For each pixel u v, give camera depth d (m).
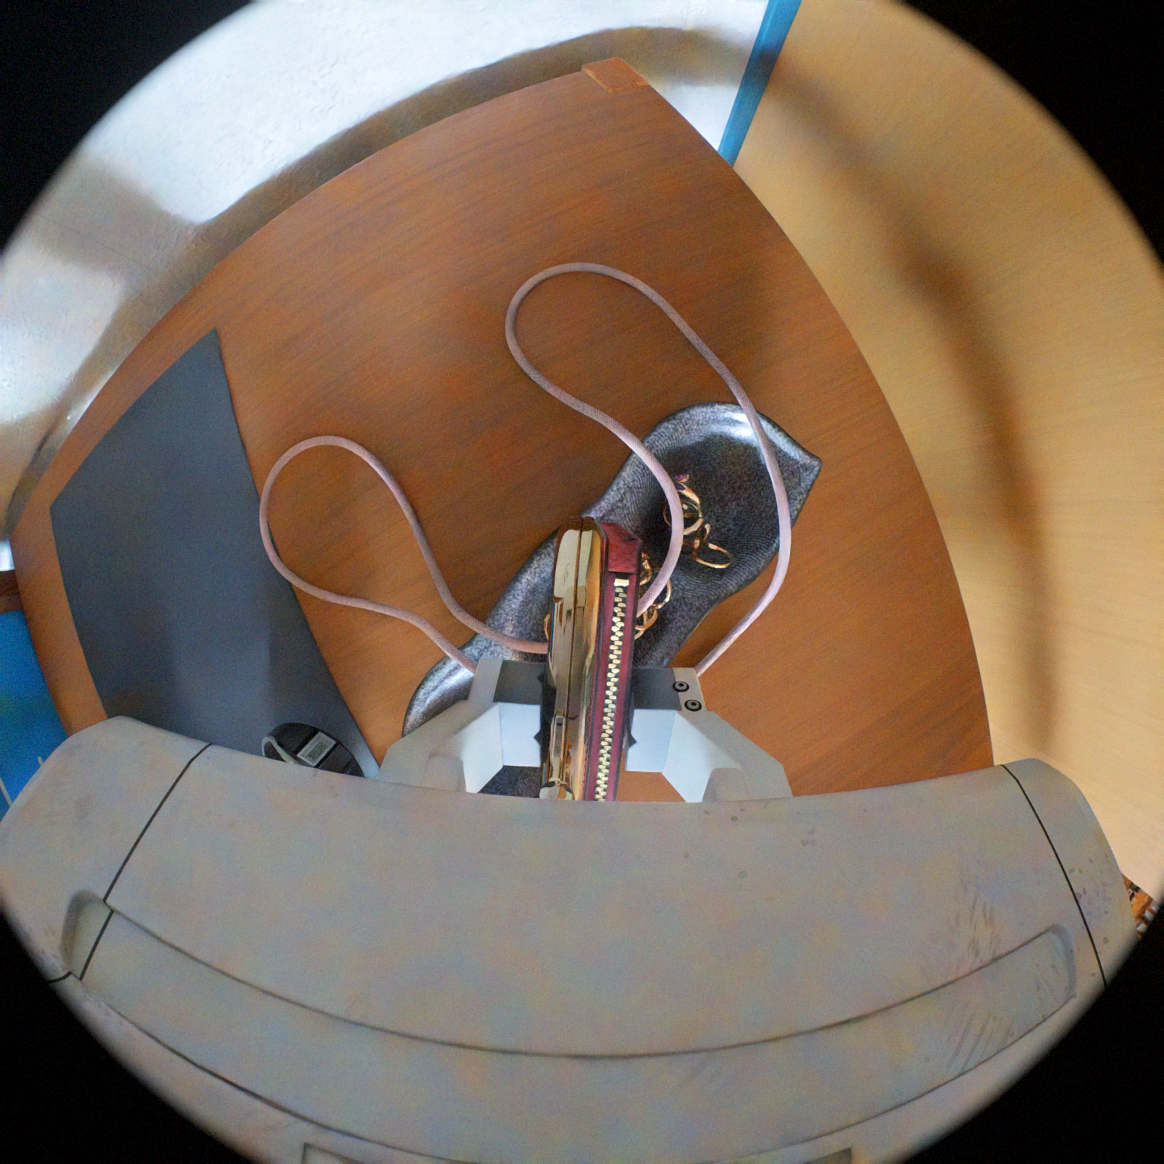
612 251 0.265
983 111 0.136
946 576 0.279
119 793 0.052
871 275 0.408
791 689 0.289
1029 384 0.266
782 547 0.241
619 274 0.261
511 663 0.112
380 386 0.276
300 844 0.055
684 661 0.288
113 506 0.285
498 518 0.282
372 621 0.290
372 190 0.260
